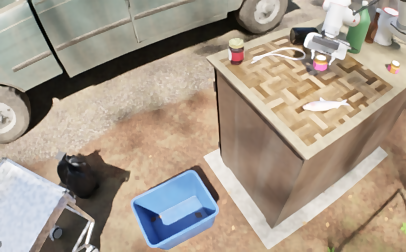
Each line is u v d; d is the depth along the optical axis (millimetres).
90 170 1935
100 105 2725
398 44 1392
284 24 3573
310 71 1244
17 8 1709
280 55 1343
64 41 2116
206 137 2328
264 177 1430
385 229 1611
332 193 1863
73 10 1979
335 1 1077
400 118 2278
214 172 2087
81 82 3042
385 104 1077
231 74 1269
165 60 3162
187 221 1831
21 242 1085
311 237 1665
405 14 1081
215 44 3312
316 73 1232
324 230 1685
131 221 1853
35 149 2385
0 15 1663
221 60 1349
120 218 1873
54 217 1144
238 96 1281
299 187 1245
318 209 1793
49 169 2211
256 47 1409
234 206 1882
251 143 1392
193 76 2906
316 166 1147
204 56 3149
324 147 948
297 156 1012
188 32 3580
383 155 2025
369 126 1251
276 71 1259
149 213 1818
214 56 1381
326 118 1038
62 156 1710
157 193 1714
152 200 1736
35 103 2875
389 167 1943
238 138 1539
